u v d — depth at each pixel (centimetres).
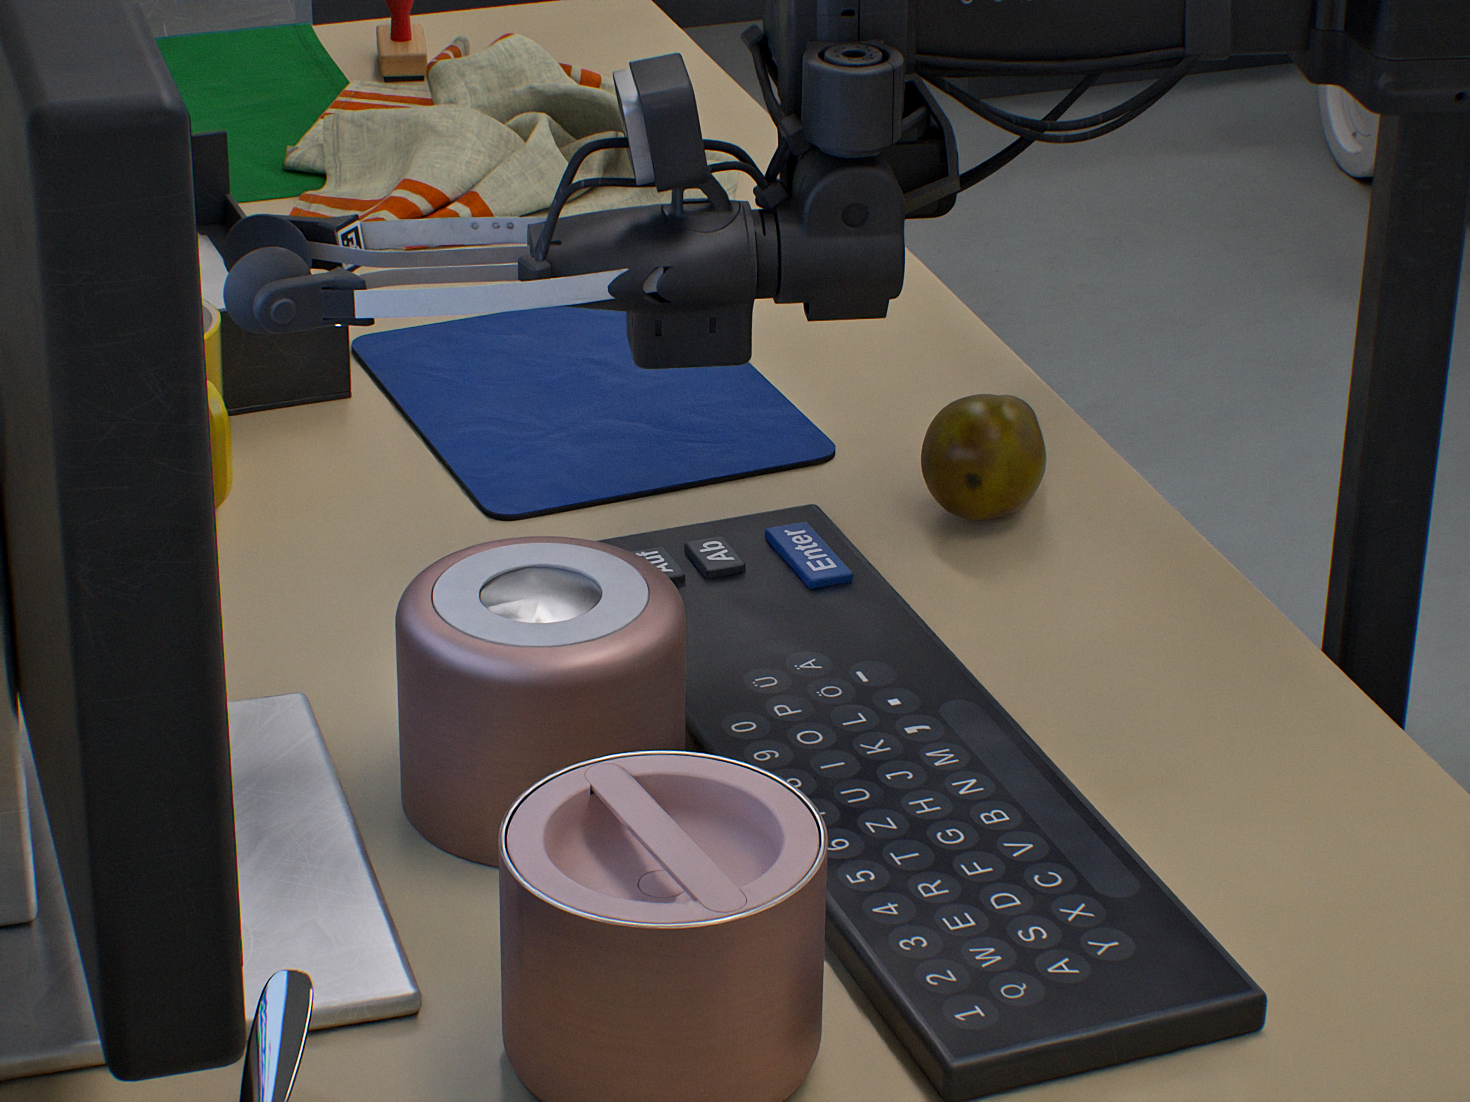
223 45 227.8
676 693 141.6
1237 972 132.1
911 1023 129.3
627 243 150.4
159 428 100.8
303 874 138.4
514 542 145.7
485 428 176.7
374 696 153.4
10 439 118.1
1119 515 169.9
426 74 222.5
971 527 168.6
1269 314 374.6
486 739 138.5
